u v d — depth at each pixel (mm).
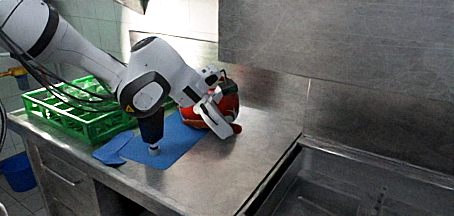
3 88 2092
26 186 2032
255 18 420
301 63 406
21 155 2122
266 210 888
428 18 310
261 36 425
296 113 1263
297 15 385
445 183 881
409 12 317
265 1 403
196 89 644
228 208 766
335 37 369
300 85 1206
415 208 993
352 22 352
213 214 745
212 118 620
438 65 320
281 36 408
